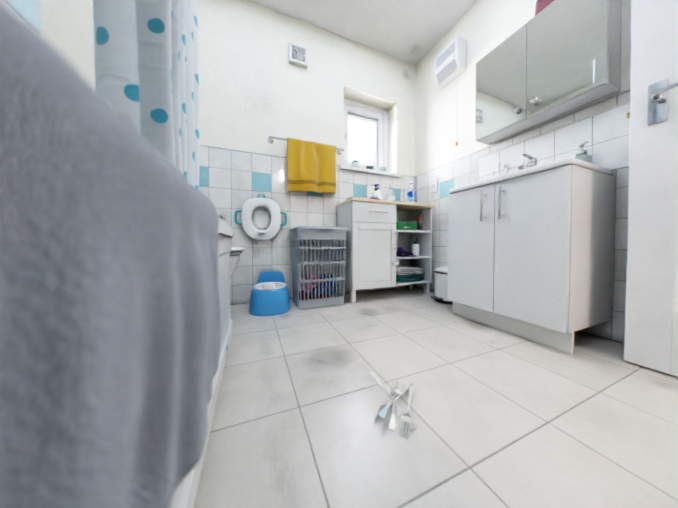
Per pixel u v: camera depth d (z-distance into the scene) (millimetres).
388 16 1772
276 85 1744
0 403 61
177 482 182
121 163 106
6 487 62
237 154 1643
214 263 342
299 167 1726
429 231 1975
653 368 782
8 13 61
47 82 68
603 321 1011
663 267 762
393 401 612
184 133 556
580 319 925
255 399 651
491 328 1193
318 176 1825
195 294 202
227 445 501
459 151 1803
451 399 650
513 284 1063
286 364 841
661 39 758
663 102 755
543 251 952
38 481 69
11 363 63
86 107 84
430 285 2105
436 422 567
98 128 90
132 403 120
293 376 765
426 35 1936
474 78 1674
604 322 1057
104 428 93
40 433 69
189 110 625
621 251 1006
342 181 1975
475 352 931
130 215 117
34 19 793
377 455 478
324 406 624
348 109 2158
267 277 1702
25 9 760
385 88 2134
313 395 669
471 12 1688
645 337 798
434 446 499
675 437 513
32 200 67
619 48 991
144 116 433
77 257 82
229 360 868
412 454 480
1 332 61
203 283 216
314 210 1880
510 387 703
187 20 611
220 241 642
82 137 82
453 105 1852
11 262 63
